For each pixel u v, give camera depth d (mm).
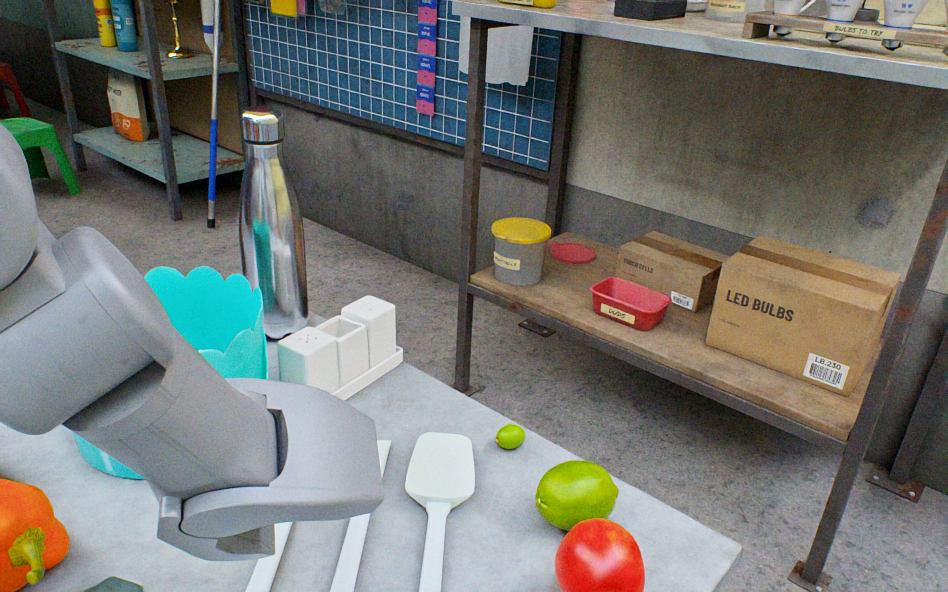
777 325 1283
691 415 1720
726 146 1584
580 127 1811
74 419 332
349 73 2234
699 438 1643
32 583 494
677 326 1444
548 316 1493
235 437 390
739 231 1626
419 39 1992
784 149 1506
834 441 1171
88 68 3509
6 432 689
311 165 2586
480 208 2118
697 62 1568
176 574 552
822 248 1519
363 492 447
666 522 626
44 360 285
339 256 2424
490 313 2121
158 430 342
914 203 1382
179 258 2350
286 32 2371
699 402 1769
